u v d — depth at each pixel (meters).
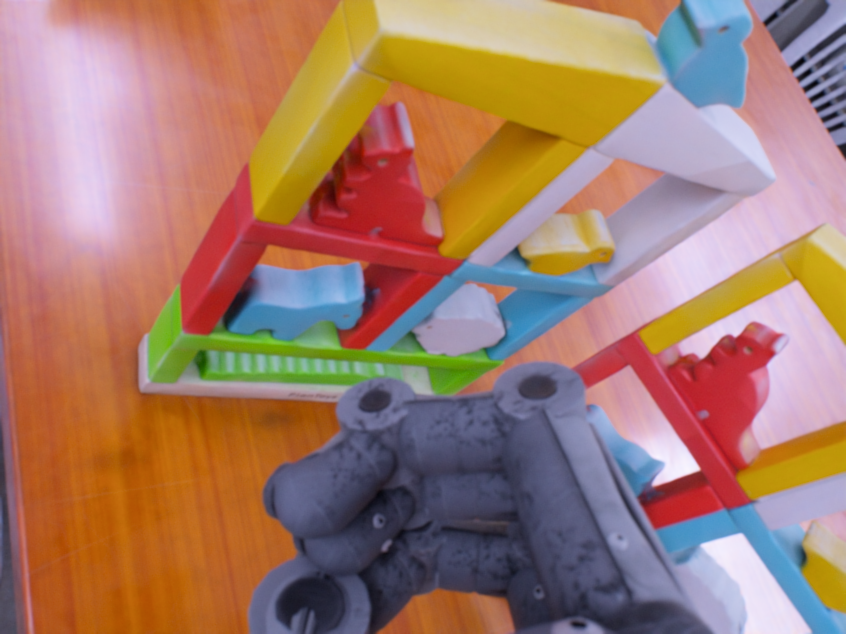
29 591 0.221
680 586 0.097
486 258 0.222
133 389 0.267
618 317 0.461
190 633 0.240
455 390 0.328
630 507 0.110
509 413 0.121
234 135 0.352
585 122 0.172
